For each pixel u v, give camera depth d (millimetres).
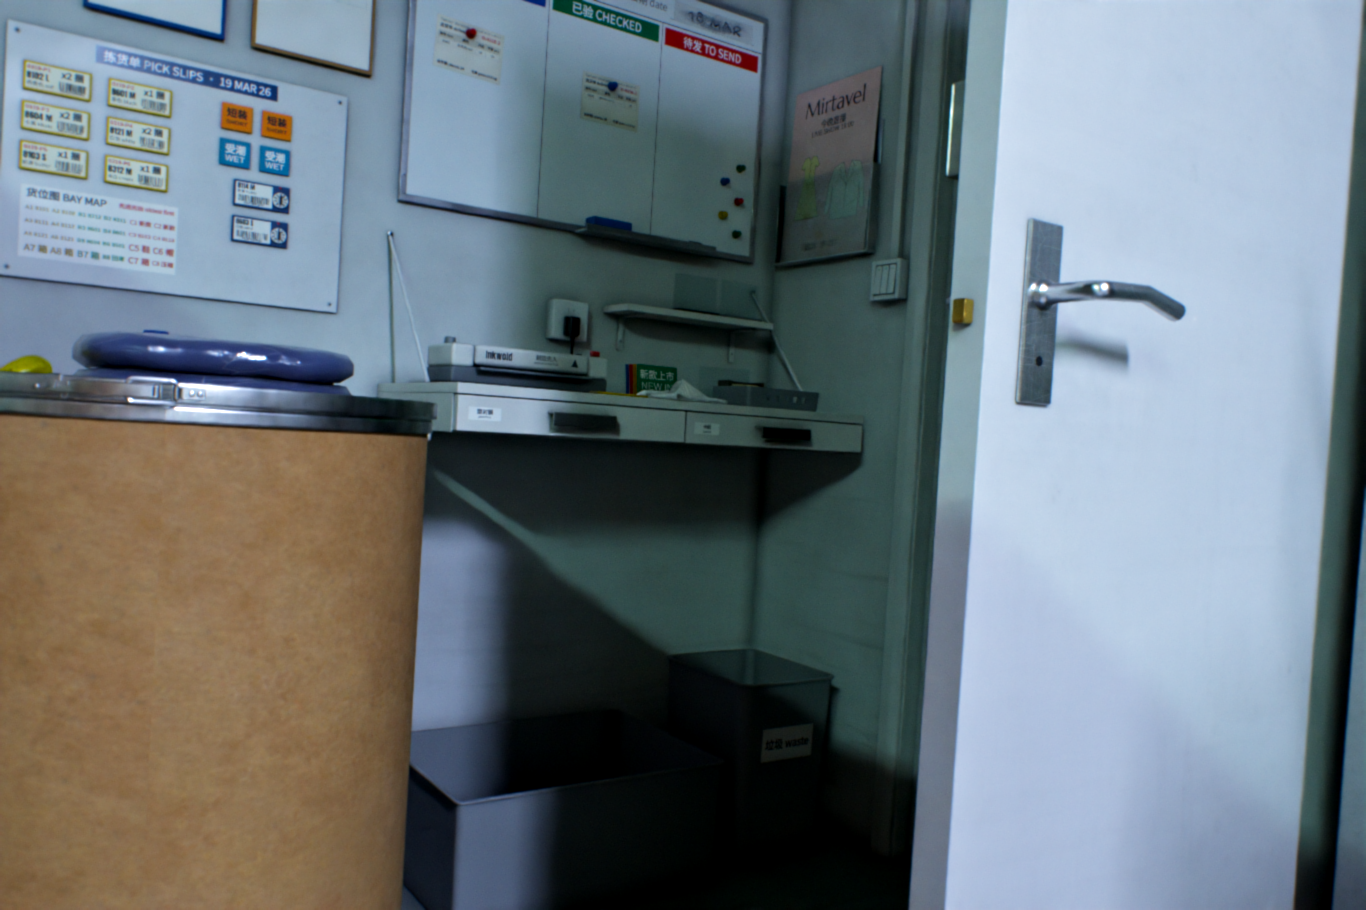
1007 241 857
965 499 859
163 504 961
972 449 855
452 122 2191
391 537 1149
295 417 1019
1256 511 1098
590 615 2456
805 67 2632
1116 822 989
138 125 1868
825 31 2575
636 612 2527
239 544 996
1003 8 846
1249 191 1056
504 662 2340
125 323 1887
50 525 939
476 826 1829
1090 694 955
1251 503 1092
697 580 2622
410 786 1998
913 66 2324
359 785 1123
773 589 2661
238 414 984
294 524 1031
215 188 1948
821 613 2512
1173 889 1050
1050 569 912
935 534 884
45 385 924
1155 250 972
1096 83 910
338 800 1095
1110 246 934
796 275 2631
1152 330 977
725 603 2675
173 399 948
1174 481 1011
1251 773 1123
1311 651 1181
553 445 2378
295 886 1057
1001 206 850
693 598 2618
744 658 2554
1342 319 1178
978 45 865
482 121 2227
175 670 973
